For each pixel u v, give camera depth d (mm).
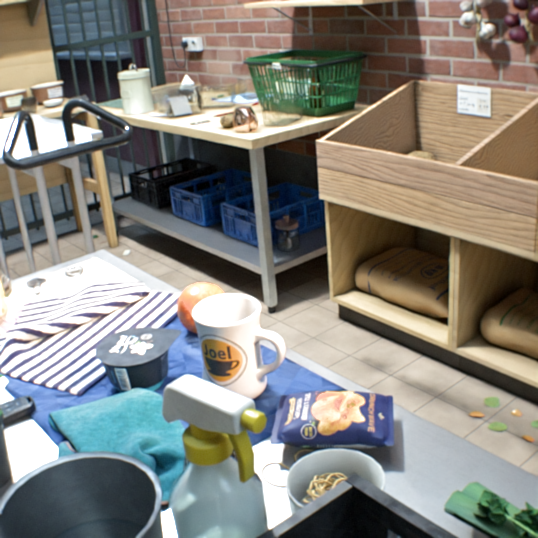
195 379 554
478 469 735
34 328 1088
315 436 771
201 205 3291
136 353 918
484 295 2311
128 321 1136
